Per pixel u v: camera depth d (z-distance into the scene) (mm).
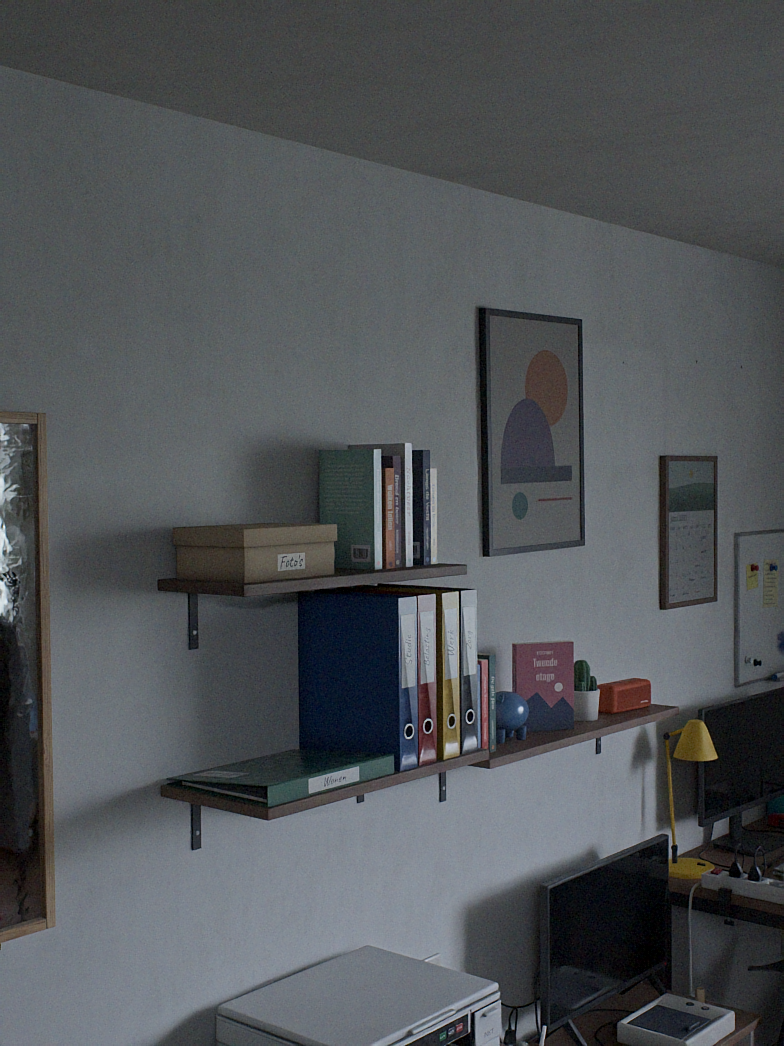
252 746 2514
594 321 3394
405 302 2830
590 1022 3252
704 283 3834
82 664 2217
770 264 4152
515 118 2420
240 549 2227
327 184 2643
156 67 2099
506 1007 3151
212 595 2432
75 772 2210
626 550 3531
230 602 2465
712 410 3883
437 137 2551
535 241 3190
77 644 2209
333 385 2666
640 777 3605
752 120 2449
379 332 2768
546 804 3265
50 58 2049
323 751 2520
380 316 2770
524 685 3049
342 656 2517
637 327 3555
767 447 4163
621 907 3248
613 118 2426
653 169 2837
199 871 2419
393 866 2830
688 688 3801
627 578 3537
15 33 1933
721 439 3929
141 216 2295
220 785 2299
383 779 2388
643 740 3614
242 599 2488
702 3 1835
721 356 3920
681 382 3741
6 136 2091
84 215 2205
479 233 3022
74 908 2213
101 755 2249
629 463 3535
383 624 2448
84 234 2206
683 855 3749
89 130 2210
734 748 3763
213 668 2436
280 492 2558
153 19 1879
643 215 3343
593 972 3155
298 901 2614
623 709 3291
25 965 2143
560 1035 3179
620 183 2971
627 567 3536
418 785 2889
